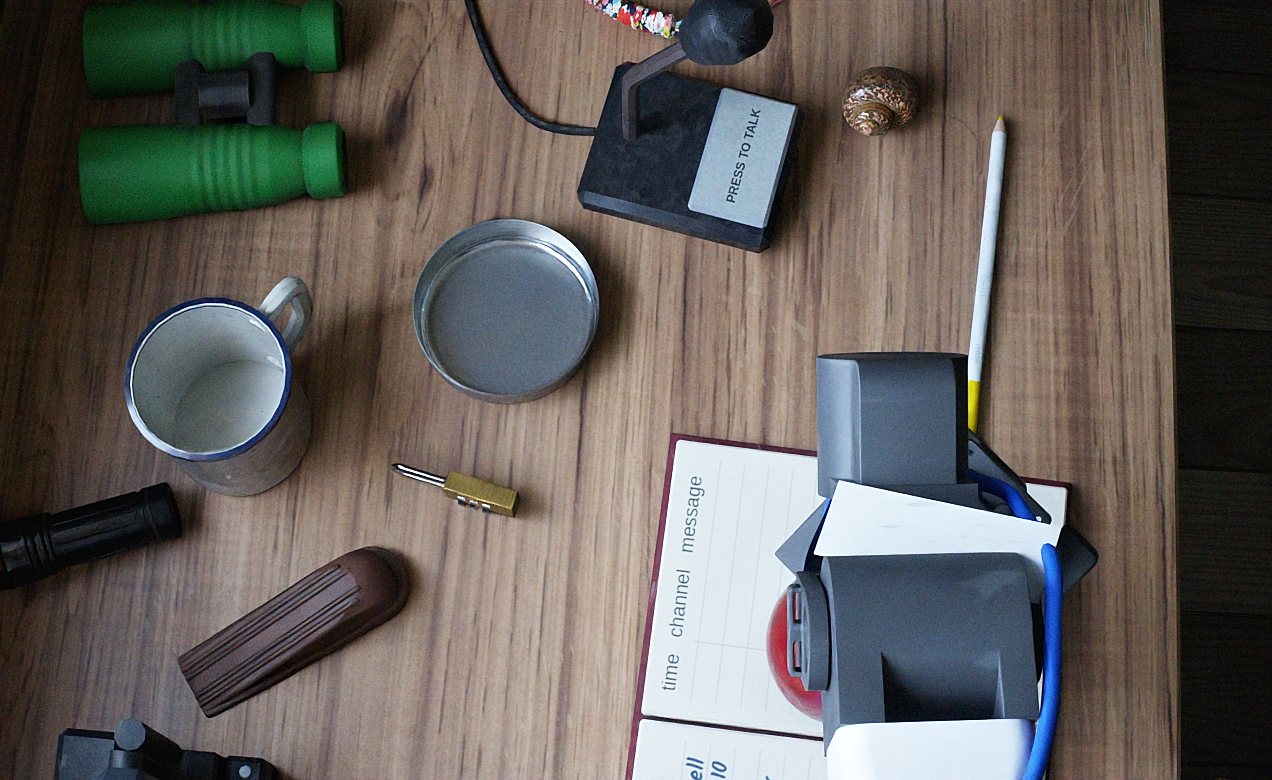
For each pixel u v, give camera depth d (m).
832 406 0.717
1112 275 1.076
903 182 1.092
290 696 1.002
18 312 1.065
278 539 1.027
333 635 0.995
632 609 1.017
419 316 1.060
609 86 1.109
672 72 1.092
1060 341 1.064
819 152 1.097
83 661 1.006
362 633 1.010
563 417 1.049
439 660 1.008
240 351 1.038
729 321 1.066
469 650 1.010
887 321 1.066
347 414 1.049
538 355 1.059
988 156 1.097
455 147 1.097
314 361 1.058
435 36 1.118
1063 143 1.100
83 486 1.035
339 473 1.039
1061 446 1.045
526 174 1.092
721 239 1.065
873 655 0.632
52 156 1.094
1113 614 1.017
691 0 1.126
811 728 0.986
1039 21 1.124
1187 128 1.915
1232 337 1.848
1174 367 1.061
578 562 1.025
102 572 1.021
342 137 1.079
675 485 1.024
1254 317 1.855
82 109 1.103
